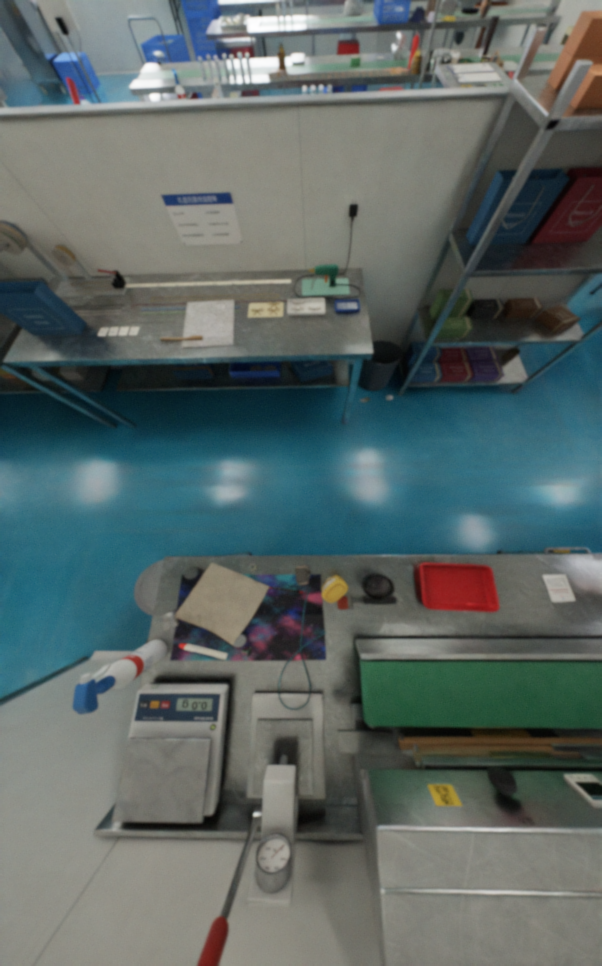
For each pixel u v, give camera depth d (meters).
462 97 0.829
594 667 0.574
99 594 1.476
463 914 0.327
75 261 1.259
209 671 0.674
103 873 0.475
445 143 0.928
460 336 1.438
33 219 1.137
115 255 1.282
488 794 0.403
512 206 0.989
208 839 0.528
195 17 3.859
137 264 1.324
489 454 1.750
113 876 0.471
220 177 1.010
